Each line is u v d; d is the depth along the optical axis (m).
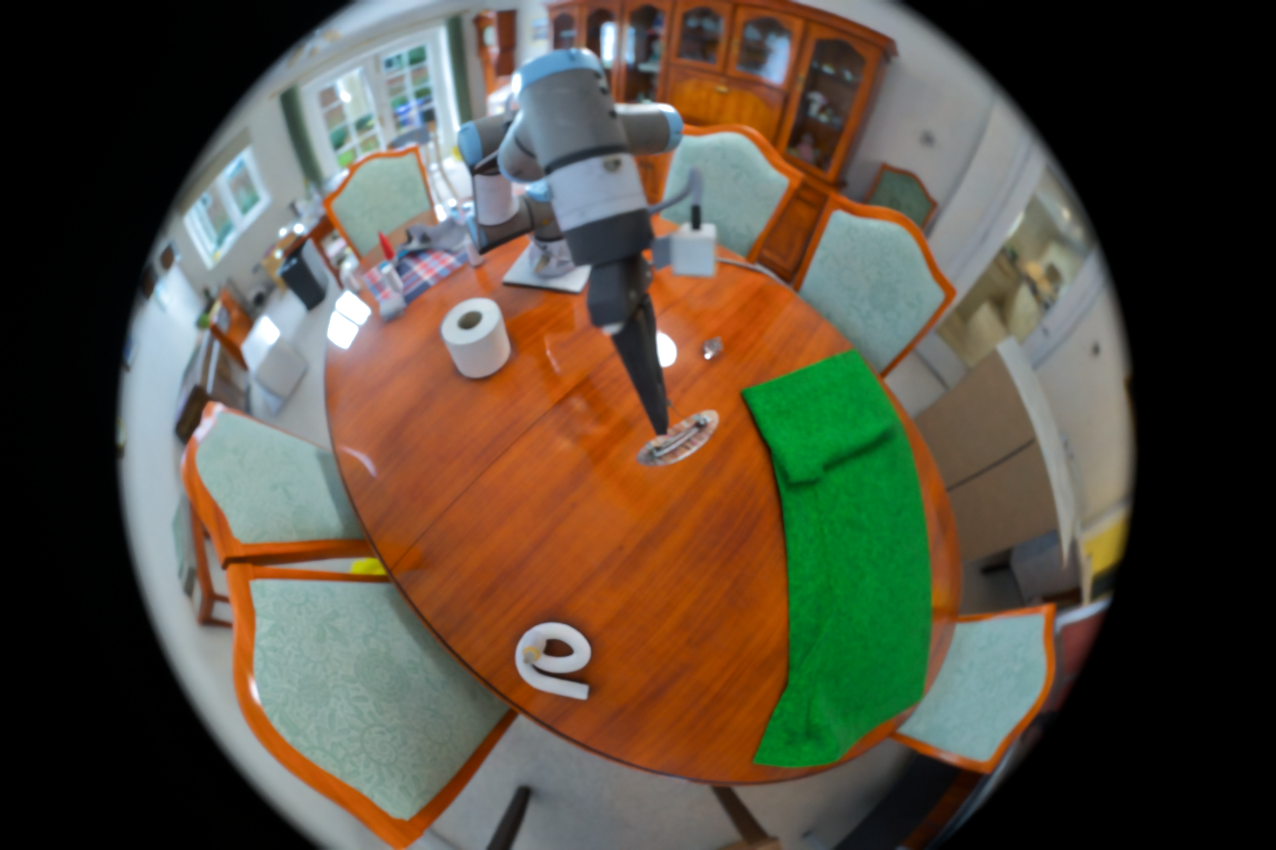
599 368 0.605
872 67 0.450
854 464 0.549
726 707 0.380
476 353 0.526
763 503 0.517
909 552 0.476
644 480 0.525
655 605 0.448
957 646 0.421
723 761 0.335
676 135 0.244
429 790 0.190
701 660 0.414
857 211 0.588
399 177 0.794
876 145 1.028
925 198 0.999
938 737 0.259
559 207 0.185
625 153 0.166
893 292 0.633
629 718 0.372
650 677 0.402
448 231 0.781
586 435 0.551
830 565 0.465
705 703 0.384
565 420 0.560
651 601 0.450
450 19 0.910
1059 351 0.592
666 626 0.436
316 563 1.027
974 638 0.383
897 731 0.395
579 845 0.596
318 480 0.527
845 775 0.712
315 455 0.582
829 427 0.575
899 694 0.352
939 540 0.488
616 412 0.570
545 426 0.553
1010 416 0.651
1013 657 0.213
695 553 0.482
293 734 0.102
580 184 0.168
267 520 0.310
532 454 0.533
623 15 0.824
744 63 1.044
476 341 0.503
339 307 0.676
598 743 0.351
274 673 0.145
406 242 0.772
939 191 0.917
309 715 0.146
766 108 1.080
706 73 1.061
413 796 0.162
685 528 0.497
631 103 1.559
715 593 0.457
